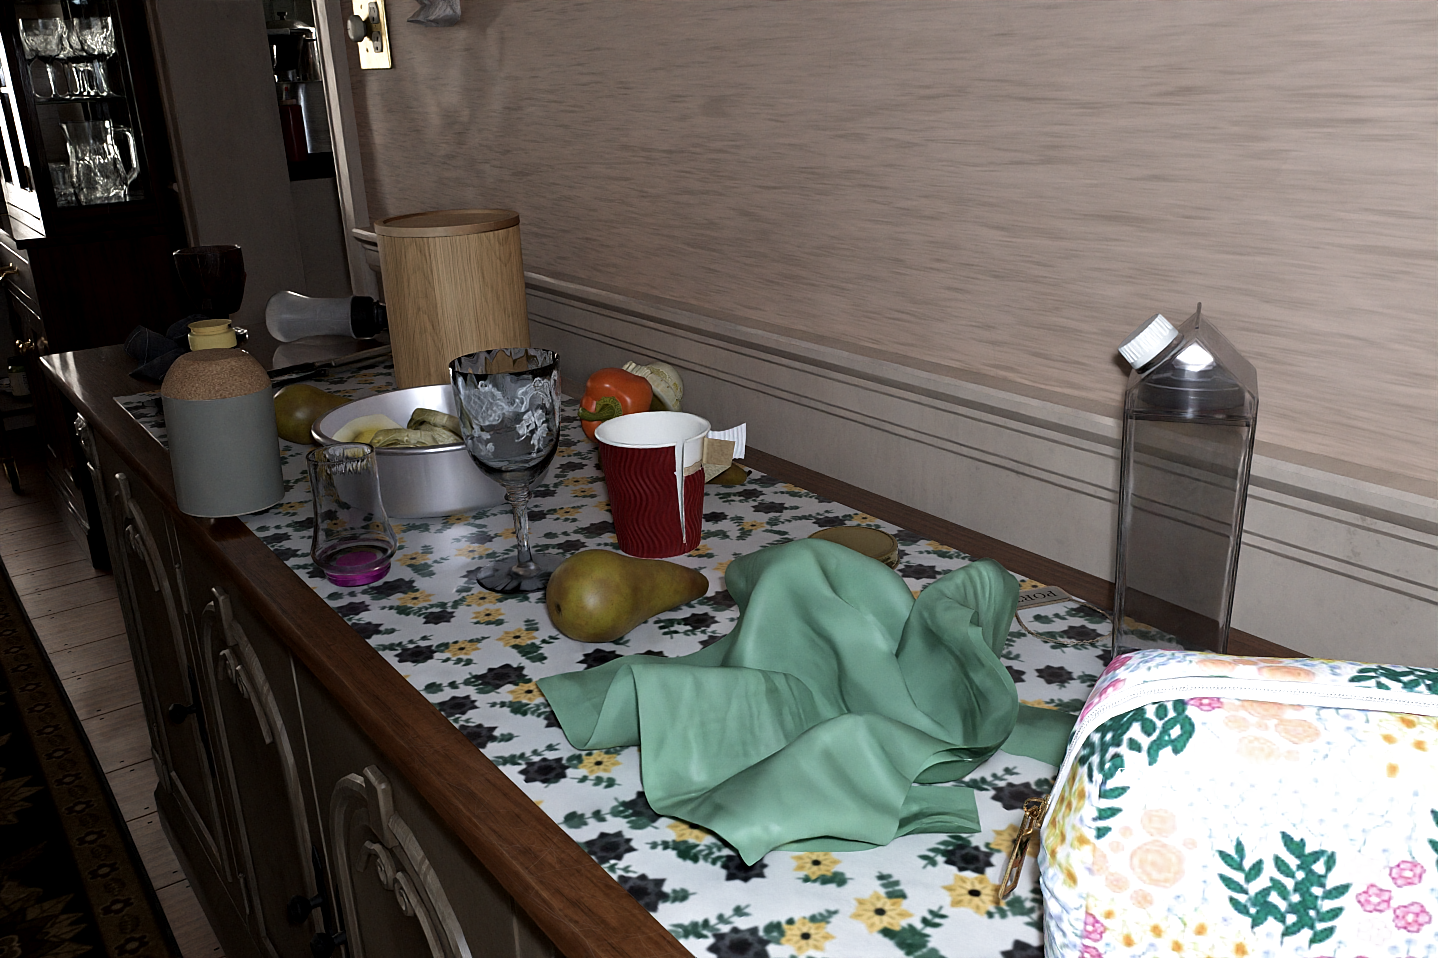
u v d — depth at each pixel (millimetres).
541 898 572
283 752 1104
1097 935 437
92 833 1947
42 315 2814
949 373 966
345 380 1512
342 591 908
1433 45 647
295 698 1042
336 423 1130
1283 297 746
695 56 1171
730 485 1088
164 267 2941
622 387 1183
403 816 852
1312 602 776
